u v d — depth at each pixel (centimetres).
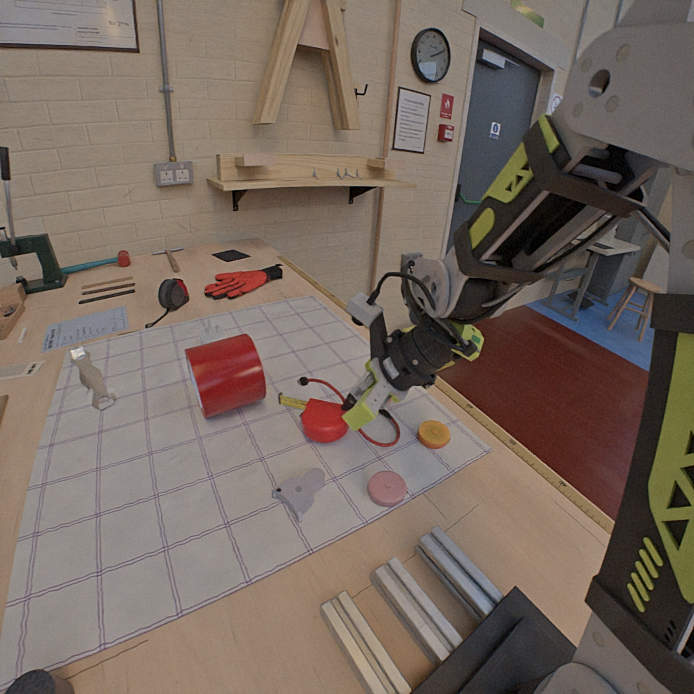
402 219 185.2
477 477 43.1
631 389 200.1
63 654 21.6
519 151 16.8
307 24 101.8
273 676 23.0
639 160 14.3
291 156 116.5
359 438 48.7
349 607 26.3
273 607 28.1
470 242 23.6
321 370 62.5
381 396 36.4
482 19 142.9
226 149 121.1
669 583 8.8
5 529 30.0
